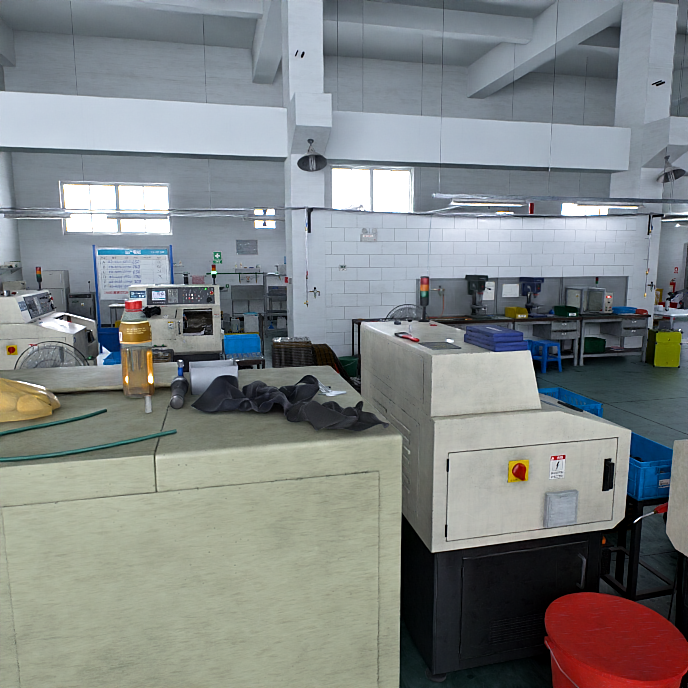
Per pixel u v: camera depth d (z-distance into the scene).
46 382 1.479
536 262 9.316
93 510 0.985
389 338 2.669
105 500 0.987
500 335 2.219
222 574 1.059
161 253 10.267
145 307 6.648
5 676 0.996
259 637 1.096
